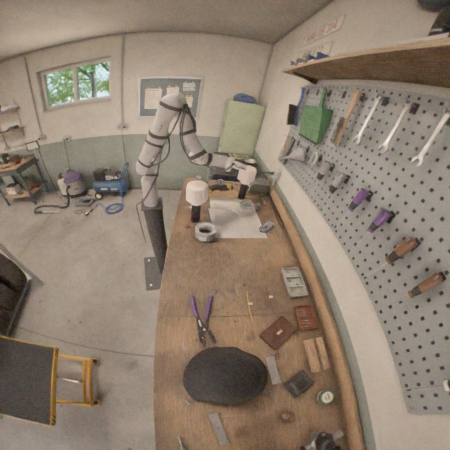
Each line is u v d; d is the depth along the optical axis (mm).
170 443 282
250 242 987
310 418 386
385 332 381
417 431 147
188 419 361
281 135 1243
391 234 418
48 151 1812
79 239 1795
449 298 224
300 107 879
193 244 911
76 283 1413
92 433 533
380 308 423
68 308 1216
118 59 1112
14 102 990
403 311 343
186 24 823
